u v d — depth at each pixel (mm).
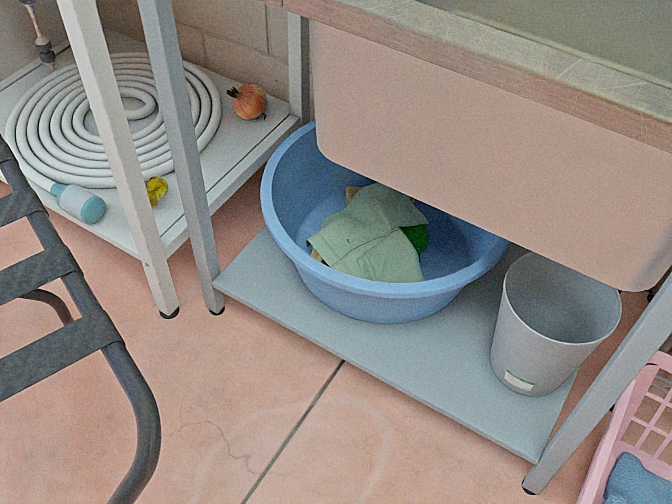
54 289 1284
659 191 577
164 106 867
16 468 1051
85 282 671
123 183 963
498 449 1097
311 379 1173
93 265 1325
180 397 1143
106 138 899
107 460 1066
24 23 1496
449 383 1046
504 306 932
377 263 1121
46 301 1138
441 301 1075
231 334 1229
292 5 617
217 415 1124
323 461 1077
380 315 1076
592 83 517
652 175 570
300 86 1301
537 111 590
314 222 1256
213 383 1163
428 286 959
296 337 1229
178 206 1195
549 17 954
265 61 1485
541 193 657
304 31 1214
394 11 577
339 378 1176
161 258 1125
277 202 1113
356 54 662
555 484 1060
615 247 652
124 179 953
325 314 1126
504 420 1007
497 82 551
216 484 1047
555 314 1057
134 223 1037
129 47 1517
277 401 1144
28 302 1262
